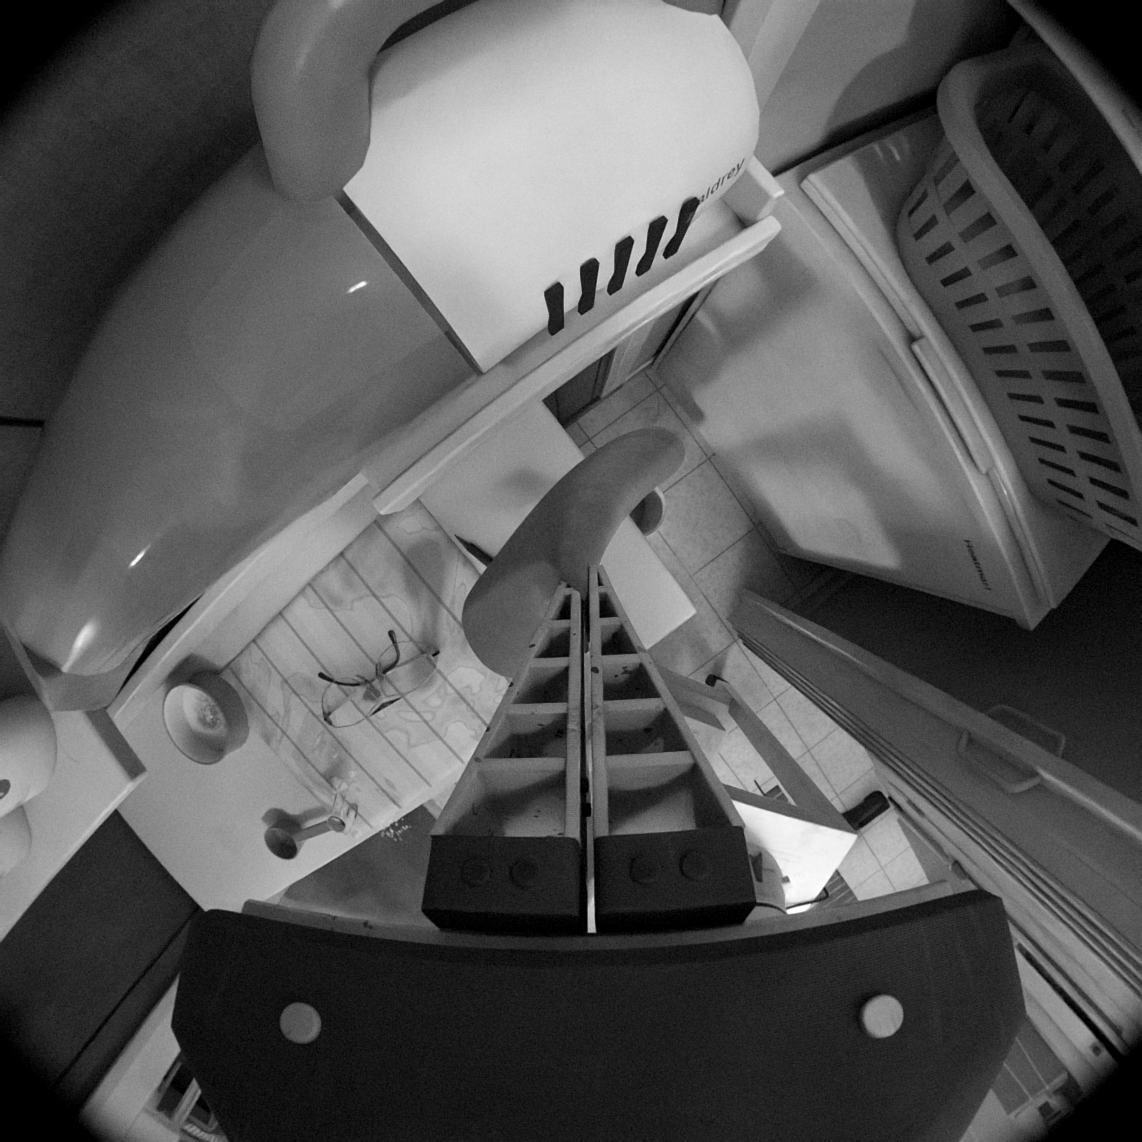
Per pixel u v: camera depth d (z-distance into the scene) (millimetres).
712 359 924
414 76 86
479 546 507
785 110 319
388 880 1557
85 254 106
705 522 1403
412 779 539
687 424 1368
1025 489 449
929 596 1013
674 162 111
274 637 516
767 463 1038
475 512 503
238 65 89
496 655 214
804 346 626
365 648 519
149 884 535
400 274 120
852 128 428
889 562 802
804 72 264
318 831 522
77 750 210
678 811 95
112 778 212
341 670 522
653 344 1089
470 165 95
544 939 69
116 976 390
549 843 72
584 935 70
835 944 51
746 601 1381
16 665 204
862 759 1508
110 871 491
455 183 97
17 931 307
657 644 1448
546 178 103
